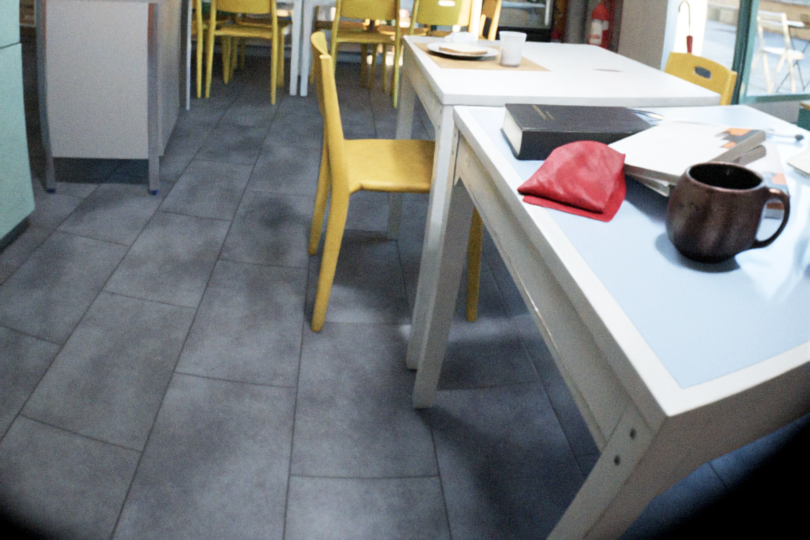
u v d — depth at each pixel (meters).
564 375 0.403
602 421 0.312
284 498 0.737
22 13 5.302
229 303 1.454
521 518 0.660
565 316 0.436
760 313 0.313
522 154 0.733
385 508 0.721
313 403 1.054
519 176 0.679
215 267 1.649
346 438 0.937
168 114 2.299
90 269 1.499
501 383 1.126
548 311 0.476
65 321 1.204
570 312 0.428
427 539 0.630
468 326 1.396
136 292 1.429
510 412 1.009
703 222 0.407
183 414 0.954
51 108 1.944
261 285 1.575
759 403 0.240
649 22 3.992
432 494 0.758
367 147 1.667
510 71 1.381
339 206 1.332
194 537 0.593
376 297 1.553
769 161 0.568
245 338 1.292
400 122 1.897
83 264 1.518
